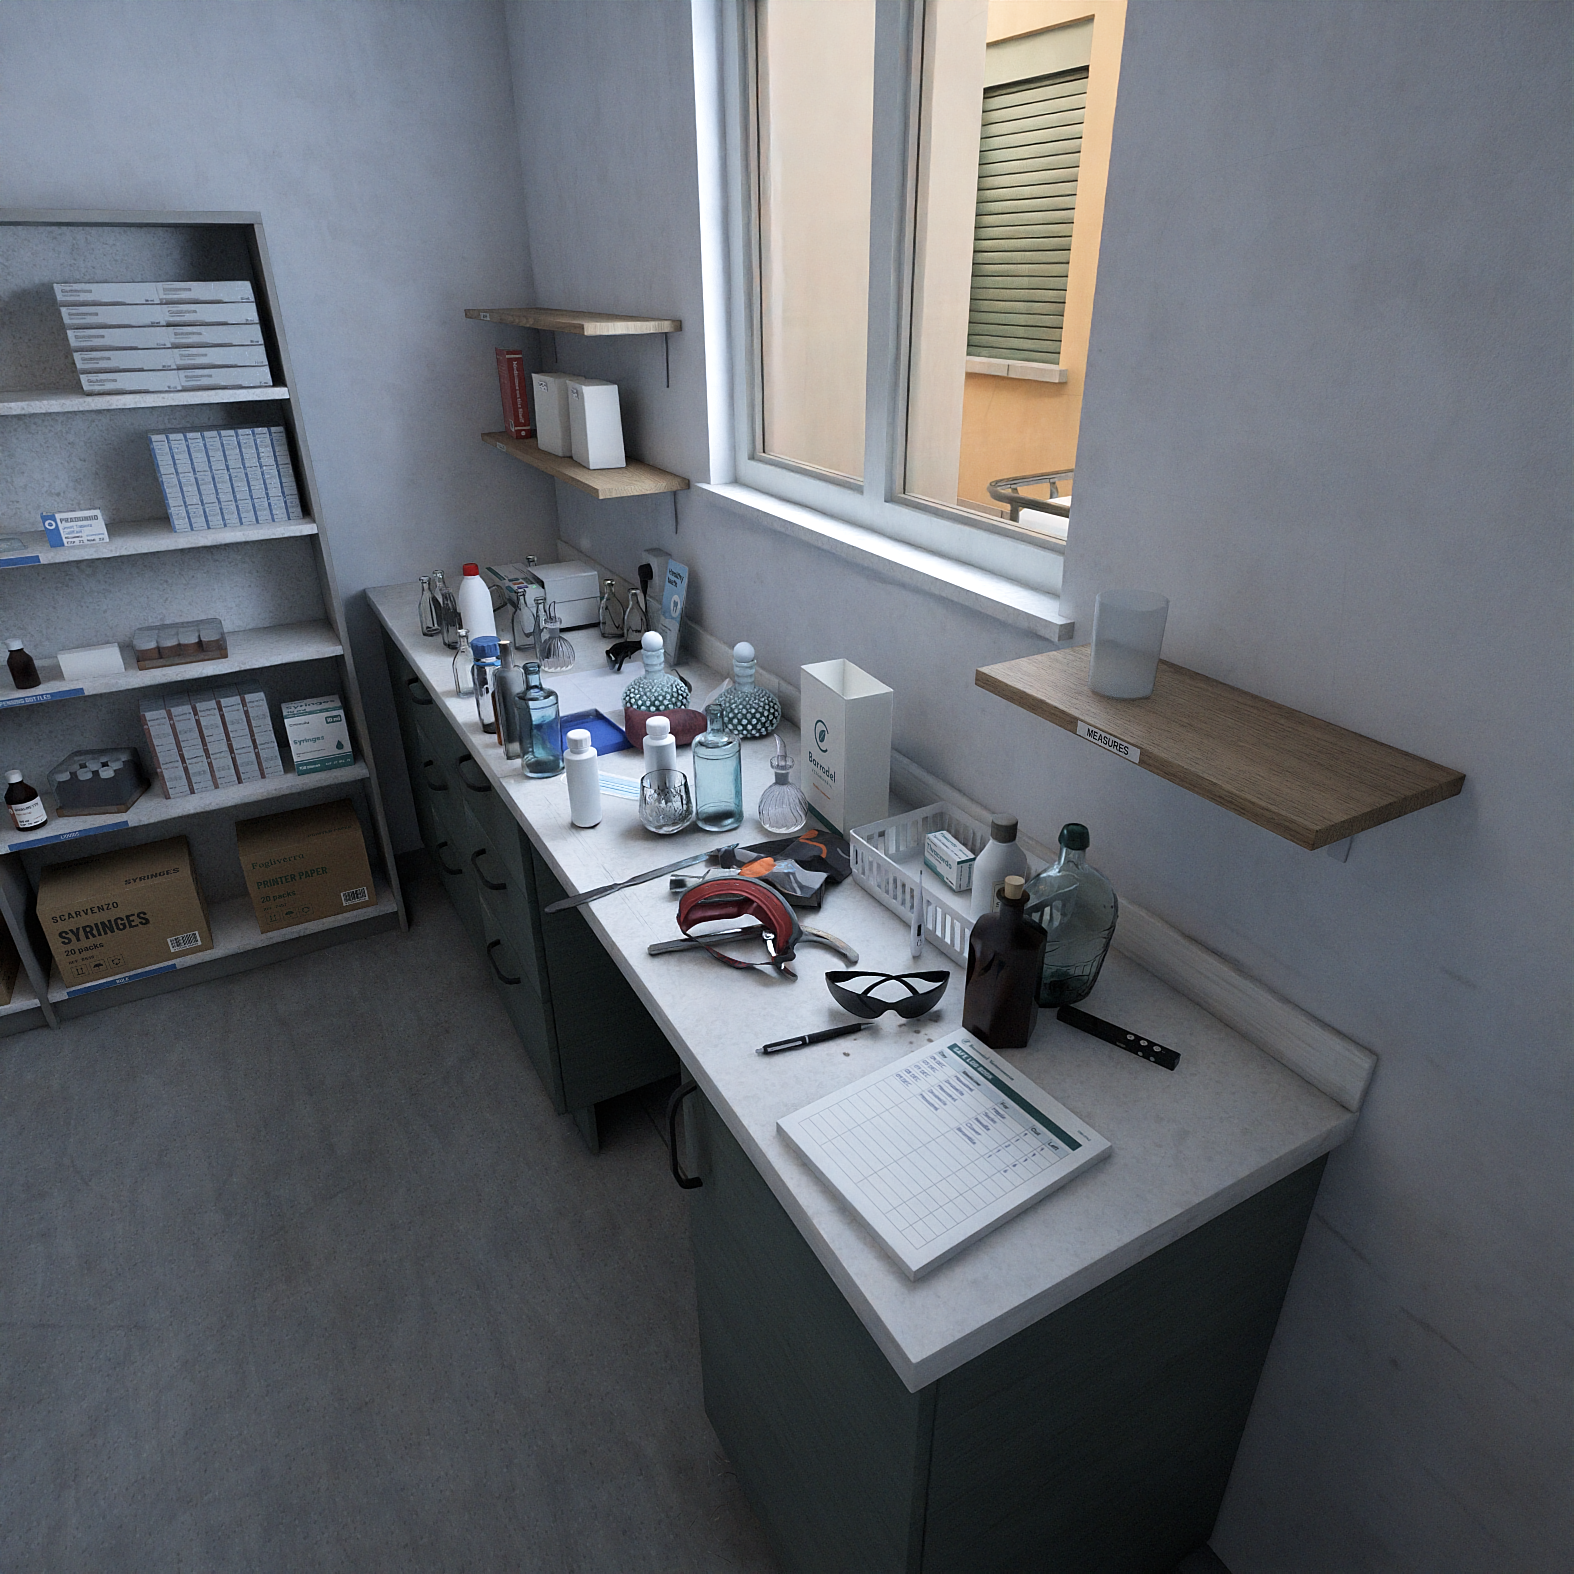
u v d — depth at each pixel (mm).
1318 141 880
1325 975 1063
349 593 2806
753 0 1700
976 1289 876
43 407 2111
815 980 1257
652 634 1913
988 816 1482
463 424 2780
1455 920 929
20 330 2248
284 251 2440
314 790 2945
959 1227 916
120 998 2673
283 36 2288
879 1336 864
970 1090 1067
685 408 2091
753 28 1717
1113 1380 1048
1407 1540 1135
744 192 1824
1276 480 985
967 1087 1071
